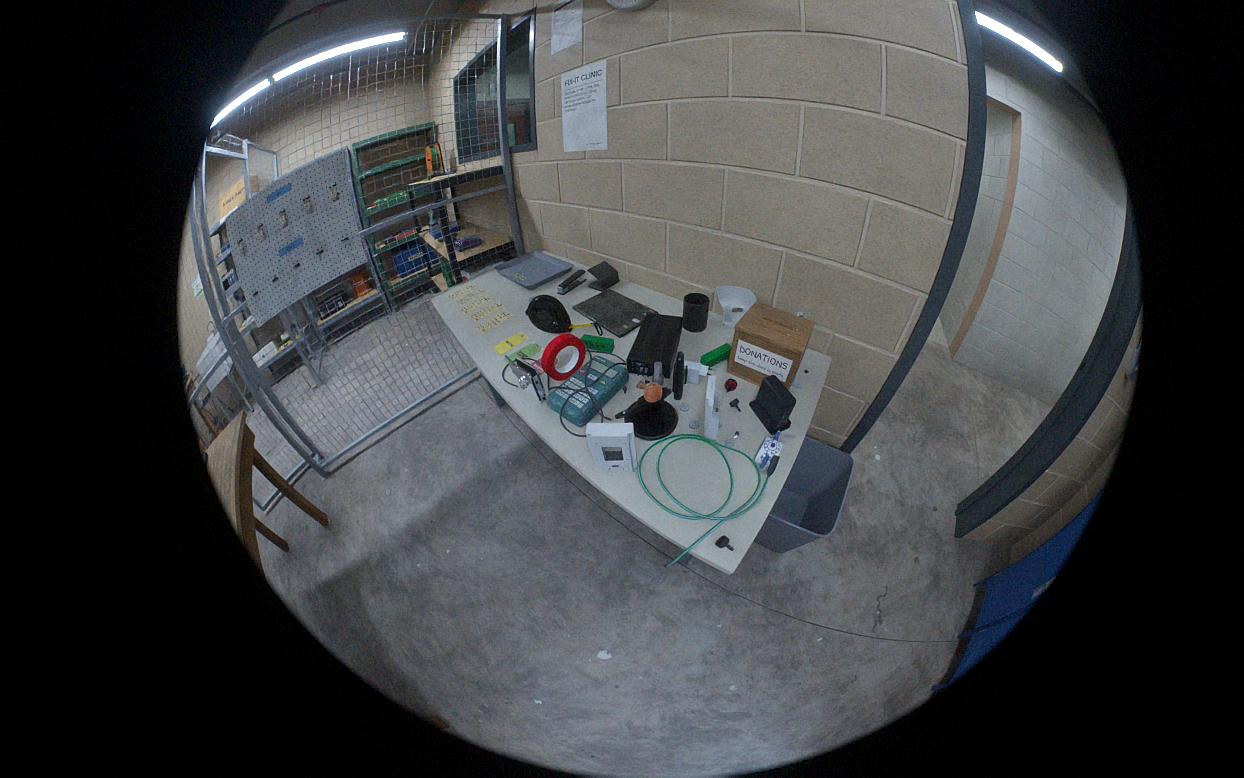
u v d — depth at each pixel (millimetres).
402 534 692
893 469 1052
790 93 561
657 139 852
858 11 331
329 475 737
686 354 823
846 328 739
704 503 454
